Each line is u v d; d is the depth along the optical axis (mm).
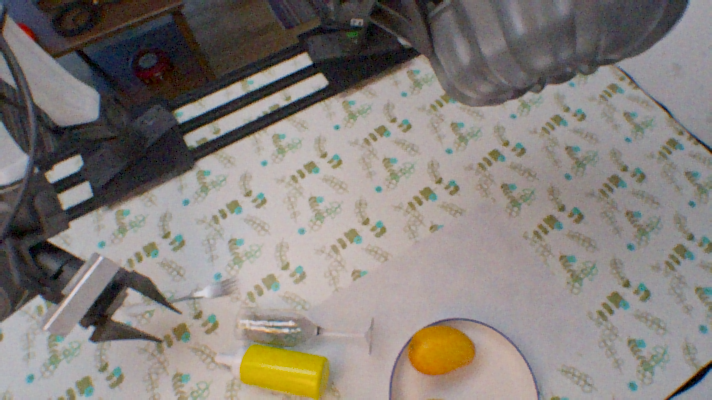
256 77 844
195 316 638
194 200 725
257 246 686
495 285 652
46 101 532
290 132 784
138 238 696
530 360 603
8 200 412
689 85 735
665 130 774
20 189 394
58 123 579
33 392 593
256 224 704
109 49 1625
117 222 709
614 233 687
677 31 704
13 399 589
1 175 402
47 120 1860
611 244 679
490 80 353
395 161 753
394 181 735
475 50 335
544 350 609
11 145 425
